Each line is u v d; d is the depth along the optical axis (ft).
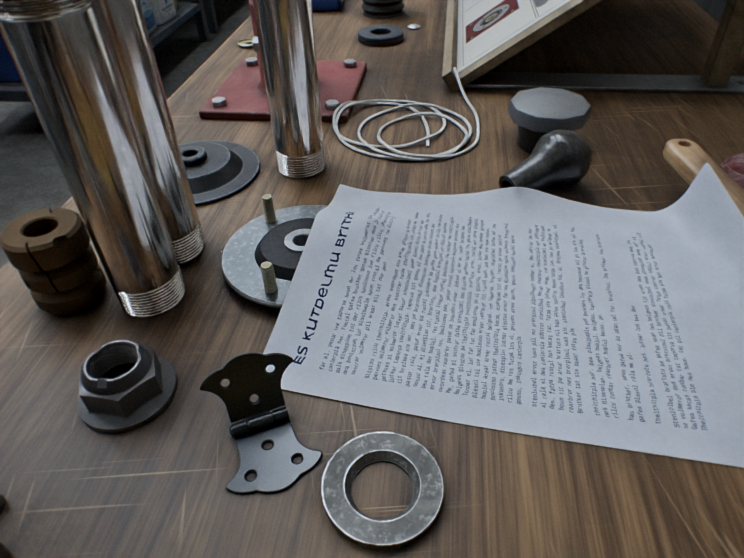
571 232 1.297
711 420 0.898
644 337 1.040
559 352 1.017
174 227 1.181
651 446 0.865
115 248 0.999
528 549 0.753
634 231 1.294
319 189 1.475
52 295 1.092
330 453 0.872
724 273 1.147
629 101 1.851
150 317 1.118
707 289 1.135
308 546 0.763
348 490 0.815
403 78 2.057
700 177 1.234
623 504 0.797
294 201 1.433
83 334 1.086
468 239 1.286
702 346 1.019
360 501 0.811
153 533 0.783
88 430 0.916
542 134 1.536
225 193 1.453
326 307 1.085
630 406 0.923
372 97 1.931
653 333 1.047
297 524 0.787
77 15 0.778
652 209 1.364
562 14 1.753
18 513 0.810
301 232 1.226
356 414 0.927
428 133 1.688
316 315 1.075
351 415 0.926
